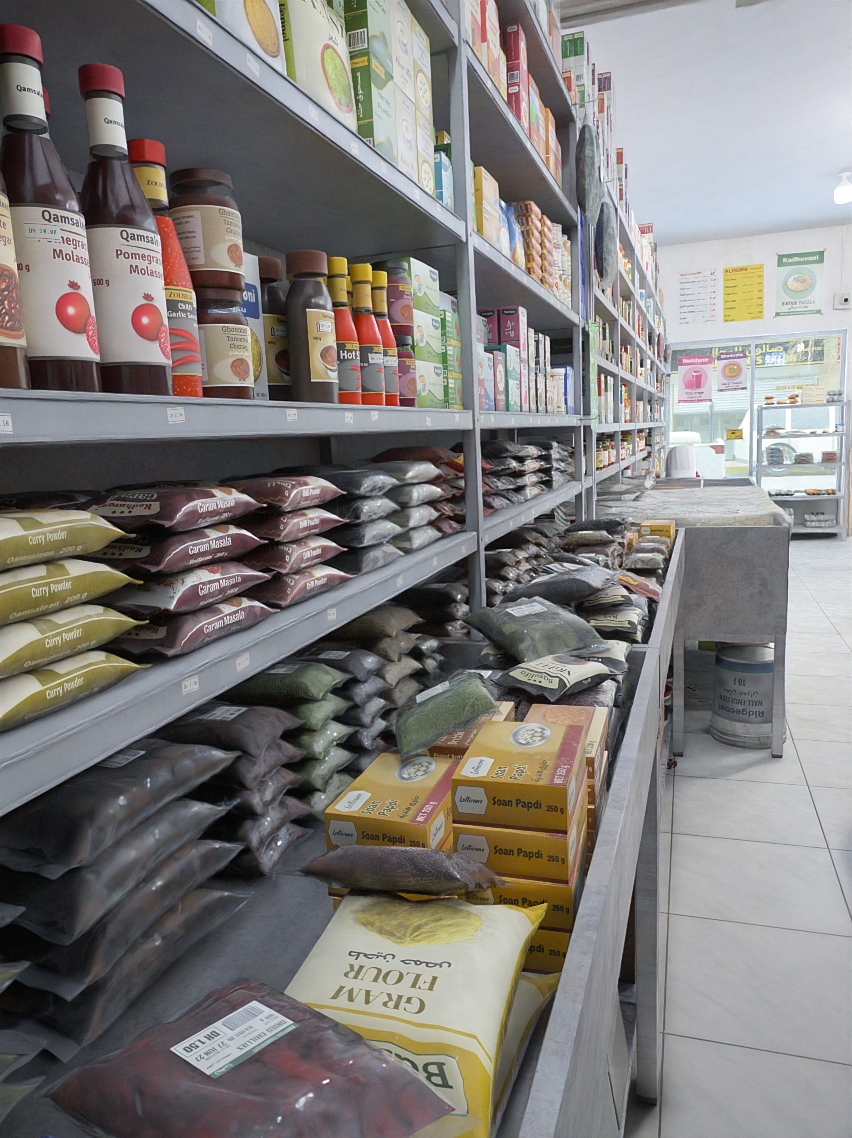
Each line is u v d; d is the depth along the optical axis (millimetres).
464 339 1449
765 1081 1594
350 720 1151
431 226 1291
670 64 4334
